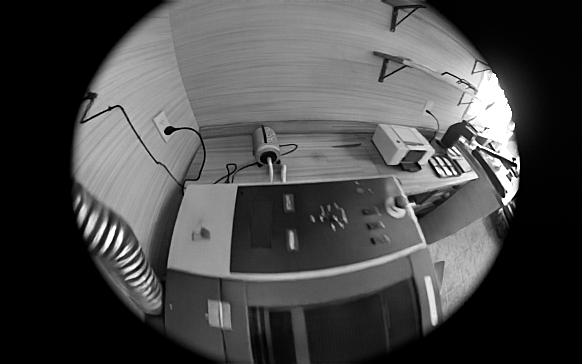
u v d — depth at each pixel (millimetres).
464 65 389
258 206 352
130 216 256
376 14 317
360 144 700
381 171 585
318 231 314
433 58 423
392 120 748
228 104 622
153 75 311
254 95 606
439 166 610
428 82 537
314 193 383
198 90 540
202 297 196
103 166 183
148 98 319
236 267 252
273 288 229
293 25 381
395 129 617
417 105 659
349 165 604
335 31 400
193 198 359
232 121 696
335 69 533
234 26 357
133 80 234
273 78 553
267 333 233
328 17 353
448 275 767
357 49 457
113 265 99
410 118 733
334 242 296
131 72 215
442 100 611
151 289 153
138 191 303
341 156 639
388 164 593
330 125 722
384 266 251
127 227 153
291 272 253
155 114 369
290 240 297
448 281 722
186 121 573
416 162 600
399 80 554
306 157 629
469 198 659
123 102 223
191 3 228
